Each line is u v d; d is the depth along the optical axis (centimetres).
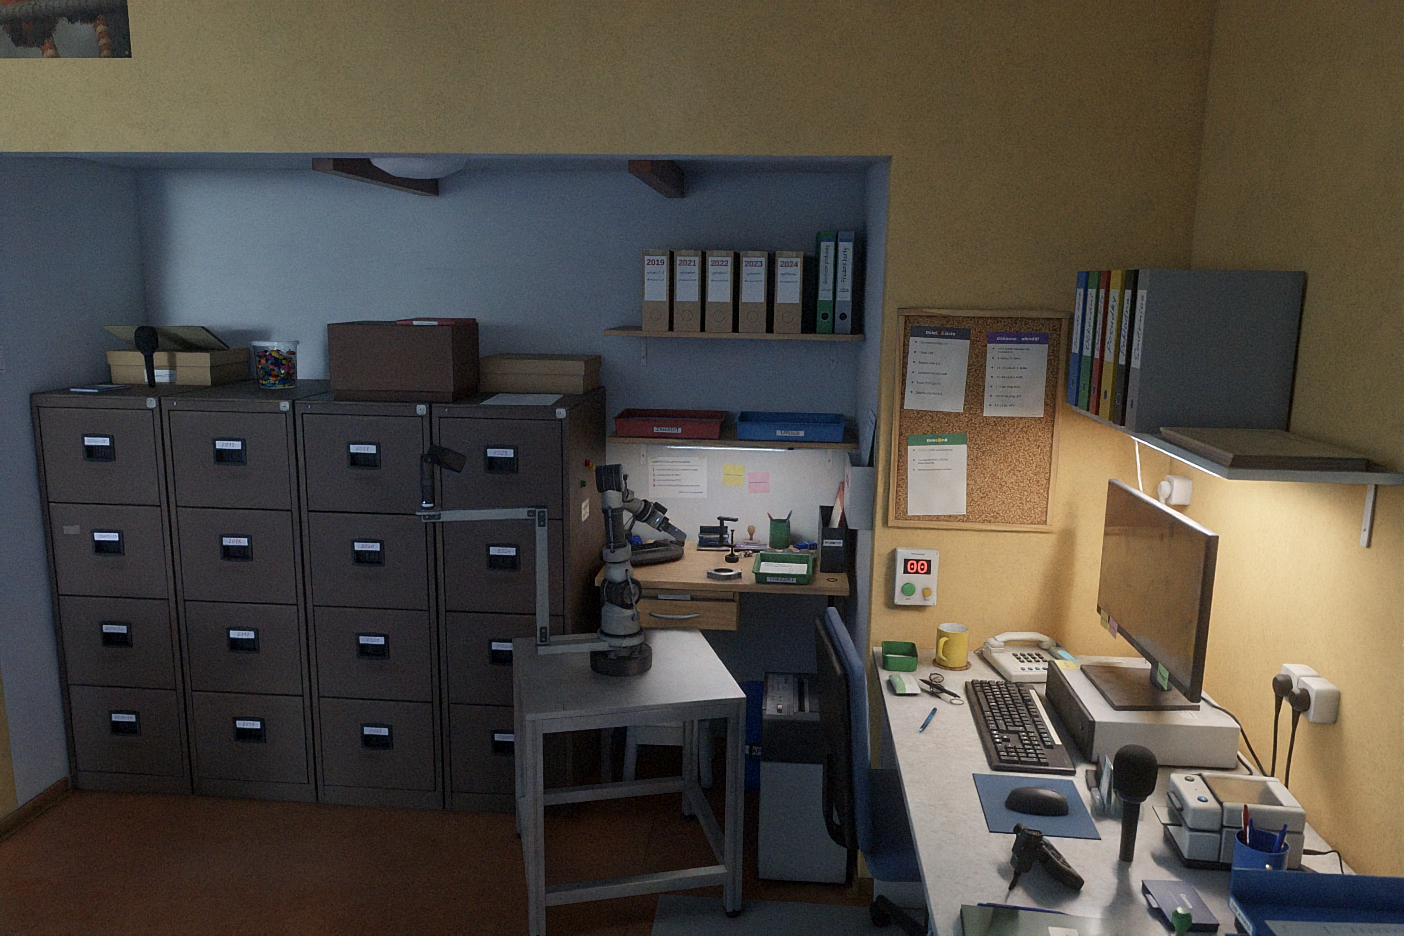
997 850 175.0
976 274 256.3
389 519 314.0
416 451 309.8
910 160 252.6
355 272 366.7
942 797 192.9
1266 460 164.8
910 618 274.0
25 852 303.1
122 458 317.7
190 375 346.2
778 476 368.1
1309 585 190.1
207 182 365.0
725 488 370.4
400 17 256.1
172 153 270.0
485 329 366.8
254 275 369.9
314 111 262.0
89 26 262.5
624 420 339.1
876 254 291.3
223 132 264.9
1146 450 260.9
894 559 271.4
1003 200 252.6
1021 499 264.7
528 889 264.2
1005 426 261.6
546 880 293.7
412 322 307.3
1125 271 213.6
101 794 337.7
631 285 359.7
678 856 307.0
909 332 259.2
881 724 280.2
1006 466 263.4
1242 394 198.7
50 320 326.3
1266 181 212.2
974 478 264.7
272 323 372.6
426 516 262.1
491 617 317.4
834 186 348.1
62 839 310.4
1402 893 126.7
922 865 170.3
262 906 279.3
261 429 312.4
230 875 293.4
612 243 357.6
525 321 365.1
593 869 299.5
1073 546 267.0
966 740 217.2
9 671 313.3
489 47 255.7
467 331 322.2
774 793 288.2
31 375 318.8
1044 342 256.9
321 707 327.7
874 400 283.5
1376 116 172.6
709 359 362.3
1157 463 261.3
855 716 216.1
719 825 324.9
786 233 352.2
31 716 323.1
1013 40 245.7
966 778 200.4
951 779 199.9
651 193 353.4
